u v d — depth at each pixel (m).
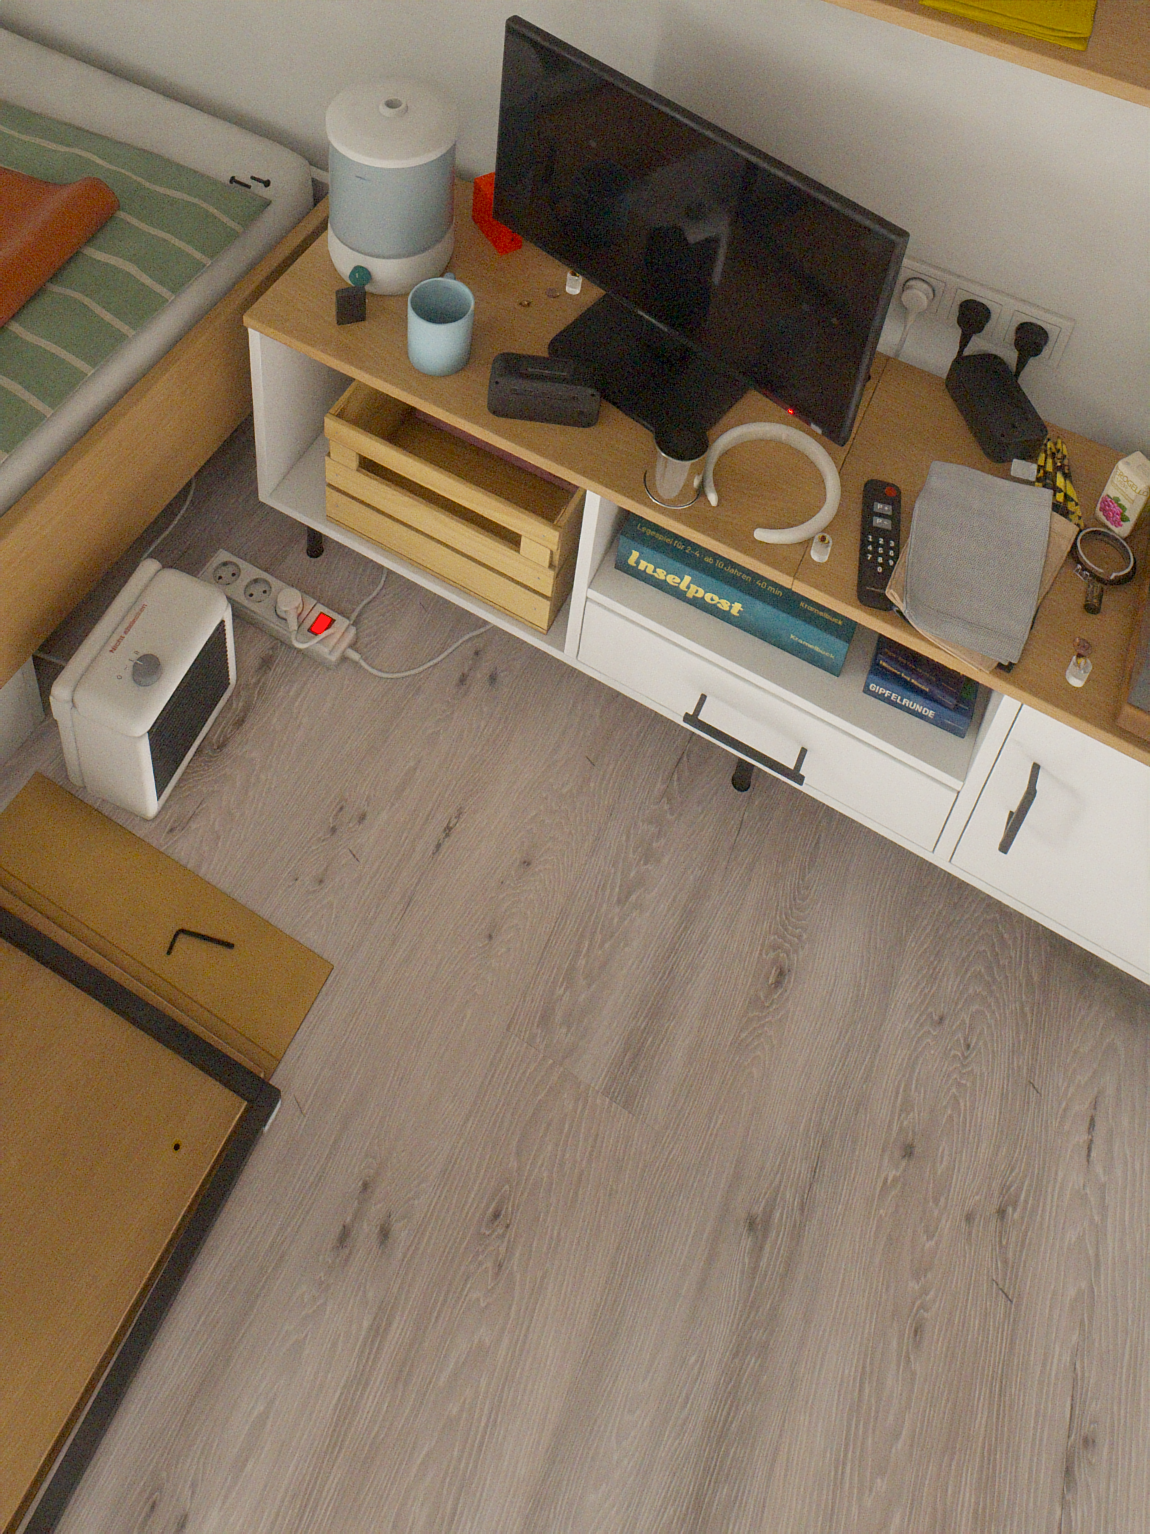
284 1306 1.491
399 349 1.818
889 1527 1.407
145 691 1.738
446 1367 1.464
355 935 1.754
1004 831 1.596
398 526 1.948
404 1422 1.434
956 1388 1.482
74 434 1.791
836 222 1.491
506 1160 1.592
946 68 1.657
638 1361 1.477
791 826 1.891
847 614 1.576
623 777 1.926
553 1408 1.447
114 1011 1.654
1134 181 1.616
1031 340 1.752
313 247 1.955
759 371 1.668
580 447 1.713
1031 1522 1.419
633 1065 1.668
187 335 1.931
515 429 1.728
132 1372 1.418
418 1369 1.462
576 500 1.821
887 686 1.686
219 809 1.860
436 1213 1.554
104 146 2.108
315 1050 1.660
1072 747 1.515
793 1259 1.546
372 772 1.909
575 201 1.765
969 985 1.760
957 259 1.786
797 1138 1.627
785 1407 1.461
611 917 1.788
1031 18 1.388
